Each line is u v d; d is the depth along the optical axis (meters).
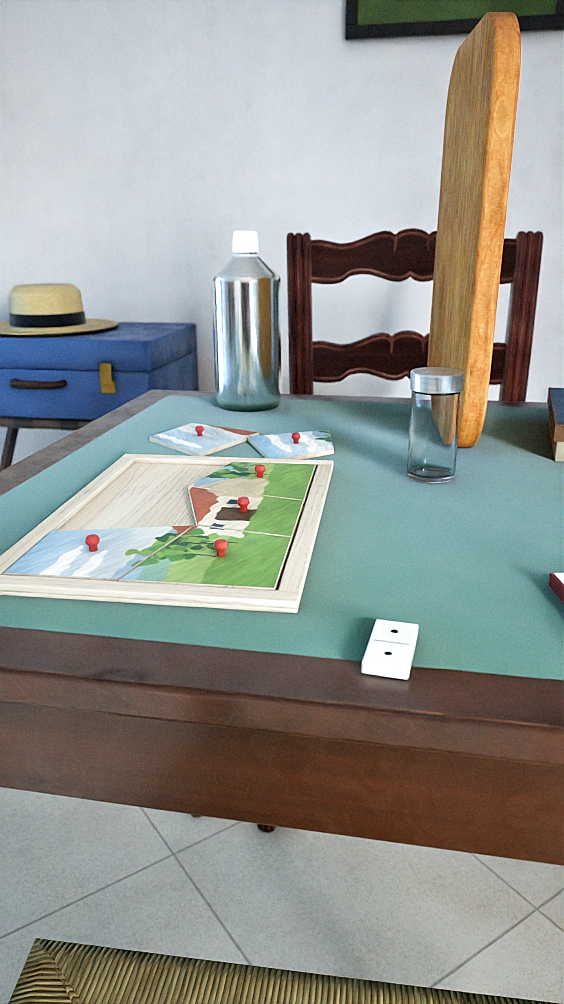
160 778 0.441
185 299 2.046
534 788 0.394
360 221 1.893
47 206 2.034
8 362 1.729
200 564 0.493
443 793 0.406
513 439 0.823
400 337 1.381
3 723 0.451
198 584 0.465
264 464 0.710
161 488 0.660
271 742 0.417
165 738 0.431
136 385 1.688
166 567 0.489
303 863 1.186
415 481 0.684
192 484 0.653
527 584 0.480
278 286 0.929
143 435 0.850
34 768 0.458
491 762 0.394
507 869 1.172
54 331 1.788
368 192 1.867
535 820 0.401
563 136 1.746
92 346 1.677
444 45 1.731
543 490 0.657
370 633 0.422
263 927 1.076
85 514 0.599
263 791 0.430
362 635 0.420
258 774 0.426
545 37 1.688
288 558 0.502
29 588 0.465
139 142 1.933
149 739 0.433
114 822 1.273
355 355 1.393
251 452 0.780
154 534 0.543
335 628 0.427
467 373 0.709
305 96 1.823
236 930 1.072
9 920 1.089
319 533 0.565
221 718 0.375
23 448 2.295
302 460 0.722
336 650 0.405
